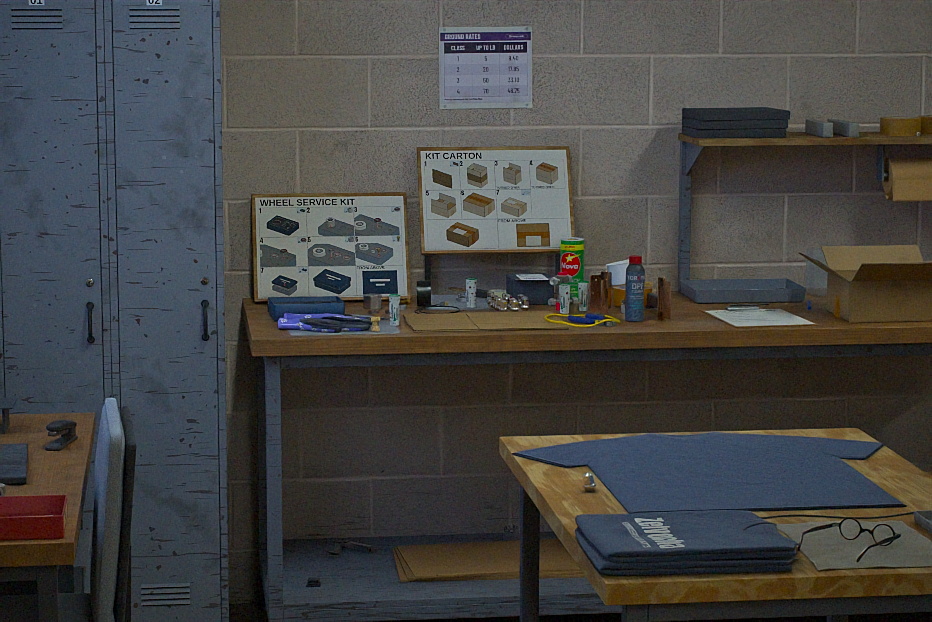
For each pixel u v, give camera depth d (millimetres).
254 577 6522
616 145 6474
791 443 4765
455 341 5721
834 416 6678
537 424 6564
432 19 6352
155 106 5839
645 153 6488
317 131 6357
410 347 5709
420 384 6502
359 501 6529
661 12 6434
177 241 5898
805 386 6653
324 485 6509
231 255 6377
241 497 6483
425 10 6346
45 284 5870
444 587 5959
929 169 6391
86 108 5817
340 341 5683
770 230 6569
